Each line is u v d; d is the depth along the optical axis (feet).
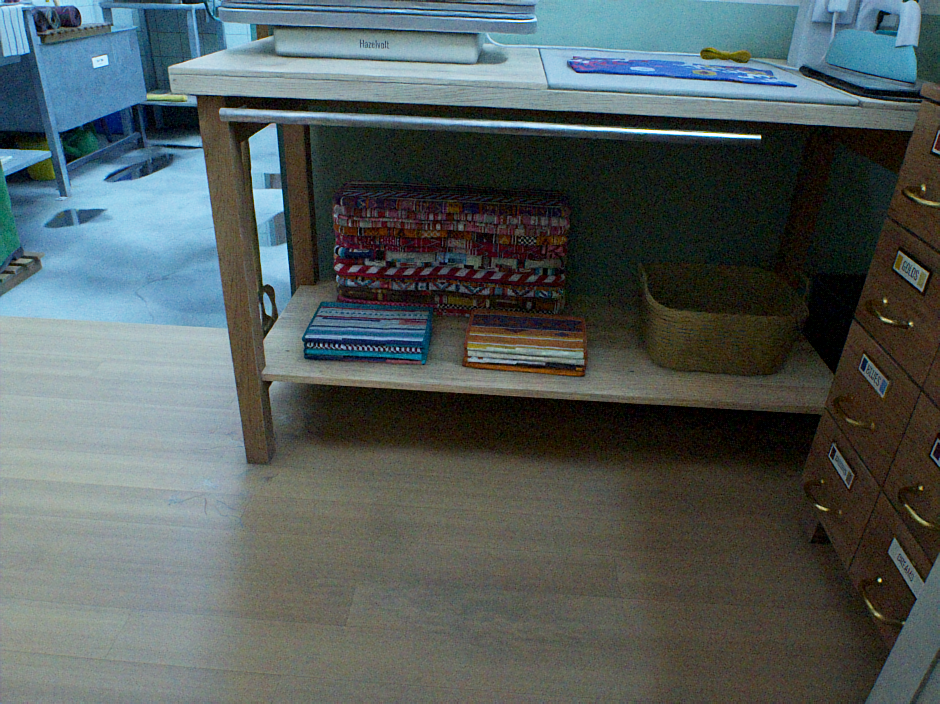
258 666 3.924
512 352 5.230
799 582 4.615
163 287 8.286
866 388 4.126
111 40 12.278
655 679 3.945
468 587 4.488
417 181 6.382
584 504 5.222
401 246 5.843
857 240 6.410
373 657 4.007
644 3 5.589
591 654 4.078
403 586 4.475
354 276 5.969
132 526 4.839
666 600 4.449
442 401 6.369
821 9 4.872
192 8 13.143
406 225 5.708
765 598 4.487
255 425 5.307
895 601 3.691
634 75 4.378
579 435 5.987
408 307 5.789
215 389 6.400
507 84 3.961
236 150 4.409
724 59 5.310
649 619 4.314
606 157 6.186
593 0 5.600
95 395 6.238
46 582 4.375
